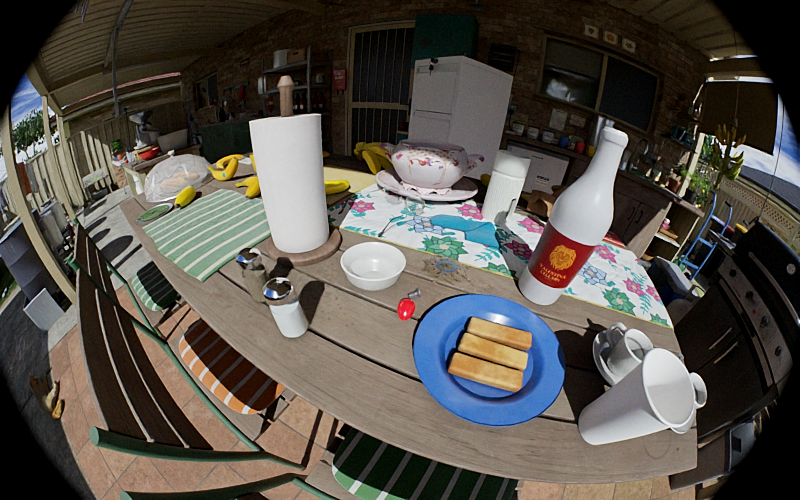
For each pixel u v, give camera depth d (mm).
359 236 454
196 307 268
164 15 773
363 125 2584
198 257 356
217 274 331
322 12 1729
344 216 515
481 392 208
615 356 204
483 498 226
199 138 3377
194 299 279
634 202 1277
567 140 1382
